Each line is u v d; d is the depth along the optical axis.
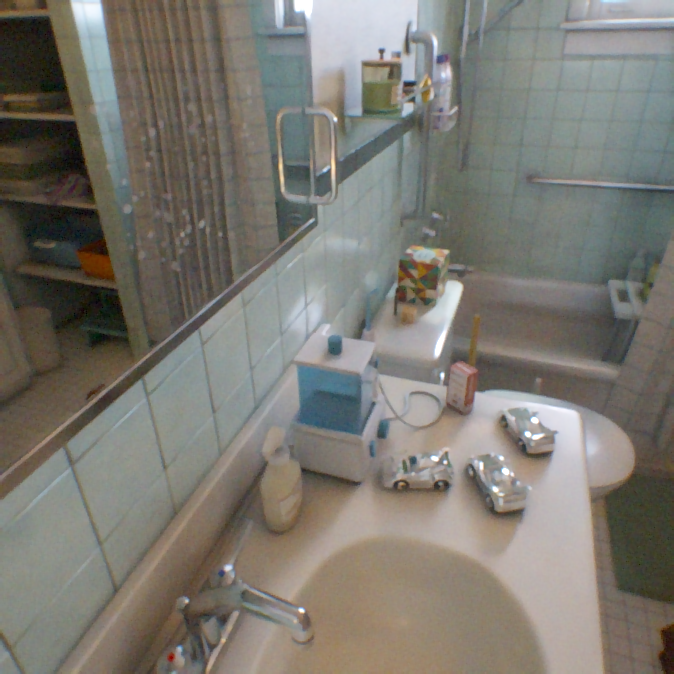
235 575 0.628
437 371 1.307
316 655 0.702
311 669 0.691
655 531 1.696
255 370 0.820
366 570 0.747
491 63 2.153
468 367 0.946
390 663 0.714
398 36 1.343
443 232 2.553
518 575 0.683
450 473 0.803
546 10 2.010
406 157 1.610
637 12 1.986
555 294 2.434
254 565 0.703
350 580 0.742
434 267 1.401
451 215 2.502
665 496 1.820
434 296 1.440
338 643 0.725
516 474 0.837
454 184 2.429
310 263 0.976
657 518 1.740
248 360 0.792
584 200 2.276
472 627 0.708
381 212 1.418
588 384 1.877
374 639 0.736
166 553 0.615
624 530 1.702
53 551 0.476
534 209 2.363
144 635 0.596
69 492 0.484
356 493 0.809
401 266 1.442
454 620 0.724
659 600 1.499
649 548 1.642
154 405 0.587
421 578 0.741
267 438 0.693
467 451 0.885
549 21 2.023
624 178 2.186
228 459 0.738
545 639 0.611
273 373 0.889
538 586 0.669
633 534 1.688
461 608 0.720
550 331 2.506
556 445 0.893
